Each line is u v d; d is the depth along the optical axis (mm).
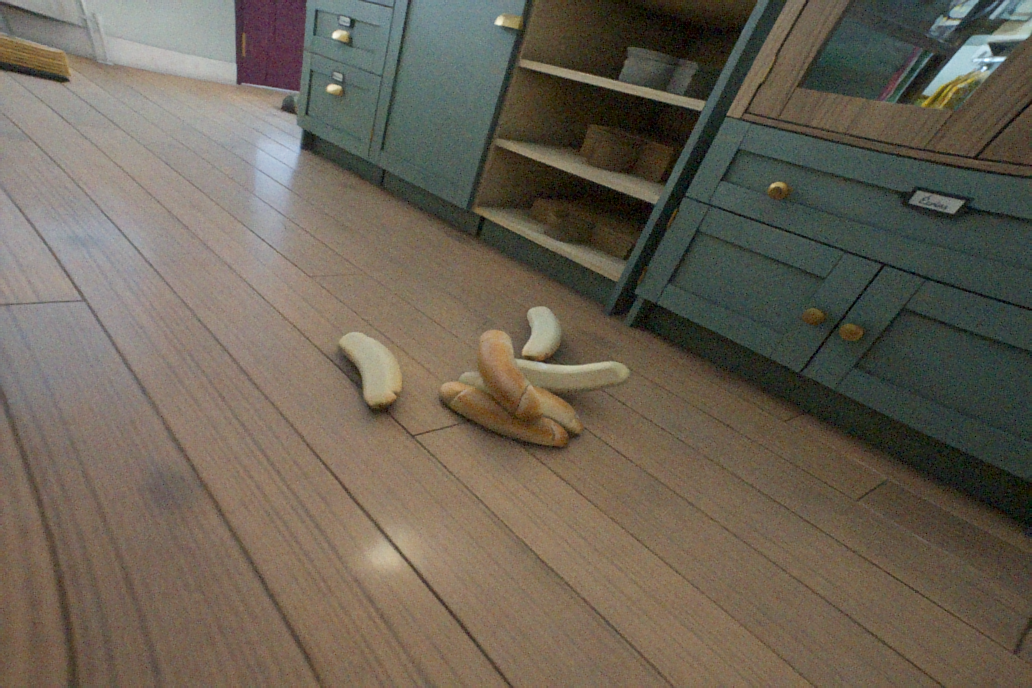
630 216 1561
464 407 800
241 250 1187
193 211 1330
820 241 940
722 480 811
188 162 1675
